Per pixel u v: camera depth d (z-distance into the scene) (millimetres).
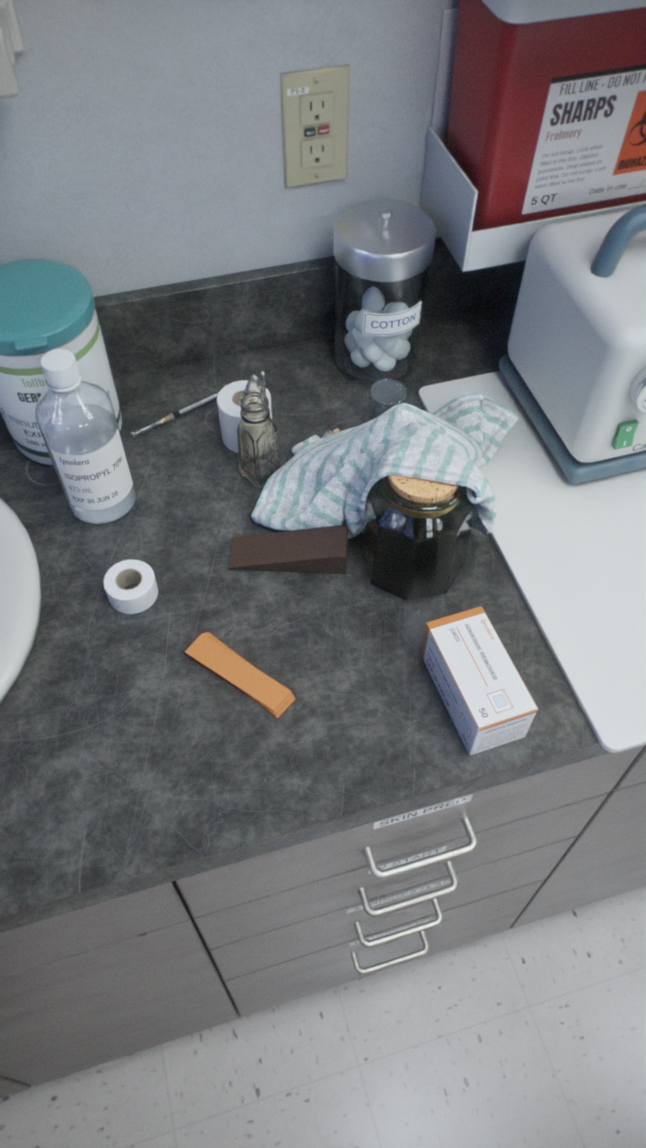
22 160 817
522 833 936
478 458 902
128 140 831
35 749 739
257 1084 1367
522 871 1087
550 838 991
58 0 725
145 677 781
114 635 808
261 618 820
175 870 692
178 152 854
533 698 771
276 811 708
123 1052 1269
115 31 755
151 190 876
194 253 947
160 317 976
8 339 790
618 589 832
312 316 1037
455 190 878
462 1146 1321
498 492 906
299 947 1061
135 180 864
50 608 826
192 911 809
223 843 692
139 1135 1328
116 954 848
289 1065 1383
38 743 743
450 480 733
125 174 856
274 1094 1360
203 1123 1337
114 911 741
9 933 707
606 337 769
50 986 870
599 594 829
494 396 993
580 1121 1341
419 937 1236
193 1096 1358
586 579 839
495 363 1039
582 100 801
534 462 932
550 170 852
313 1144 1322
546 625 807
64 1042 1096
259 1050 1395
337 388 1012
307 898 892
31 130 799
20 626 792
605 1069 1383
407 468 744
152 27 761
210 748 741
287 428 972
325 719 757
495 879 1079
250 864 748
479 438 916
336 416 984
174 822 702
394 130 901
